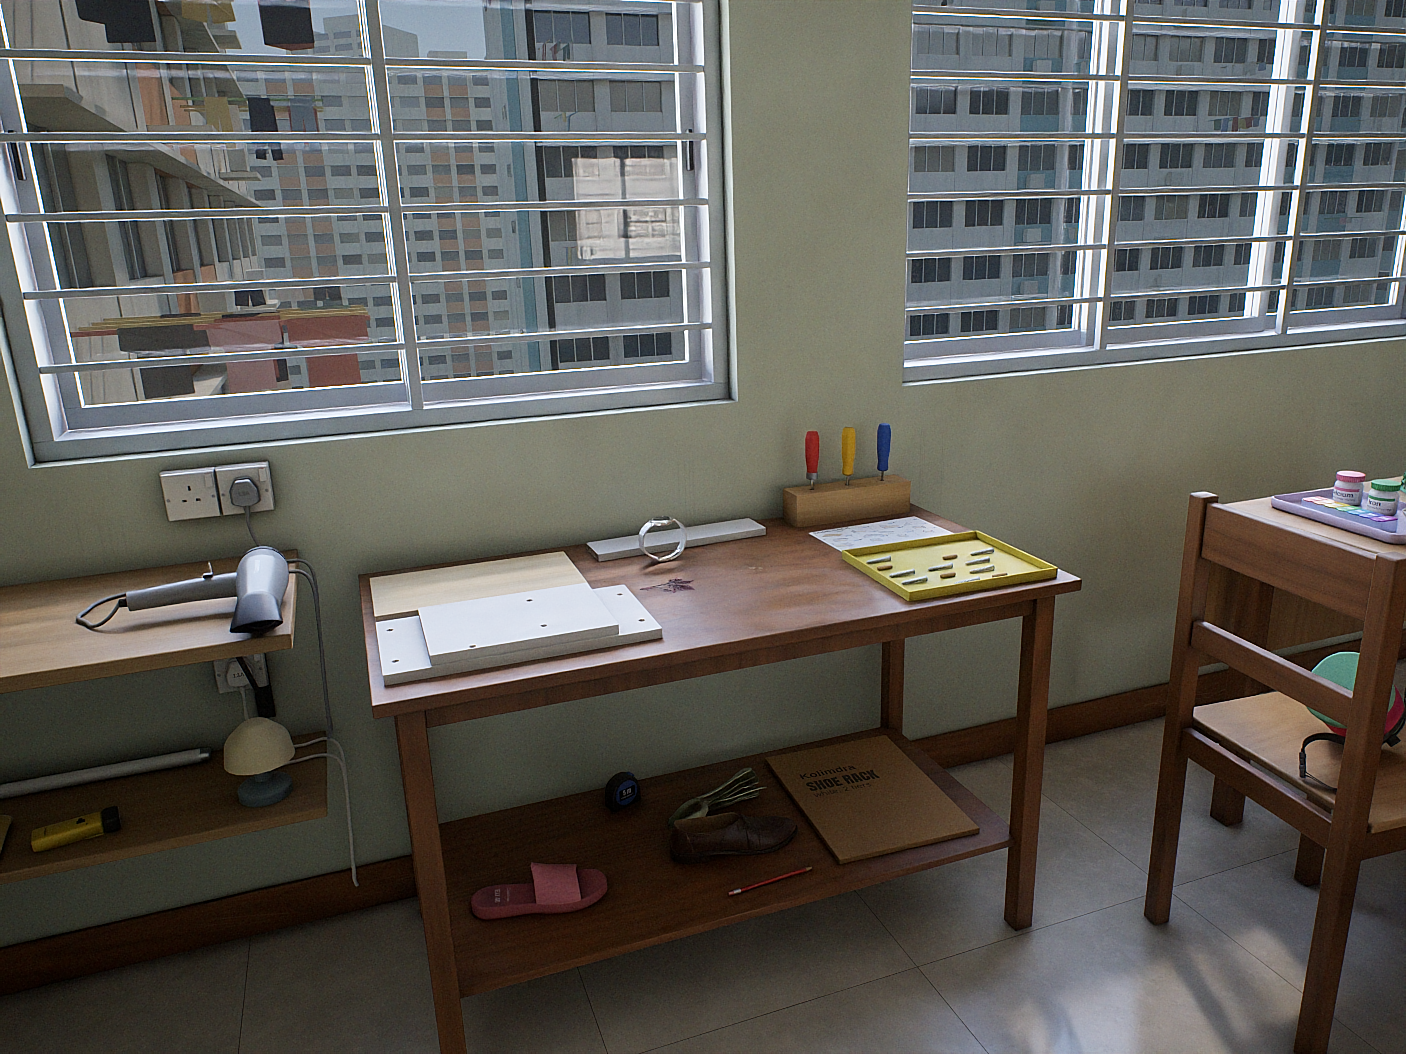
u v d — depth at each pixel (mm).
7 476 1686
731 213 2016
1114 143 2338
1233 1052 1673
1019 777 1894
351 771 2028
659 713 2243
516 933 1718
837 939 1968
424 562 1971
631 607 1652
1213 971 1853
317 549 1893
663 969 1904
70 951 1913
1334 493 2104
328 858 2058
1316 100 2507
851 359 2183
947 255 2261
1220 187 2478
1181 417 2554
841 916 2033
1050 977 1851
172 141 1693
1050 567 1784
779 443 2175
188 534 1808
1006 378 2337
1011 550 1888
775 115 1986
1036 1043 1705
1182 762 1879
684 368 2175
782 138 2003
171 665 1427
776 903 1772
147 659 1414
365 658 1979
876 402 2233
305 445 1838
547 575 1820
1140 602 2669
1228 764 1752
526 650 1495
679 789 2143
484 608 1625
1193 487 2630
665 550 1987
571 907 1763
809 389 2167
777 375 2132
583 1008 1815
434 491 1942
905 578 1782
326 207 1799
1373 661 1443
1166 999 1791
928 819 1985
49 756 1822
